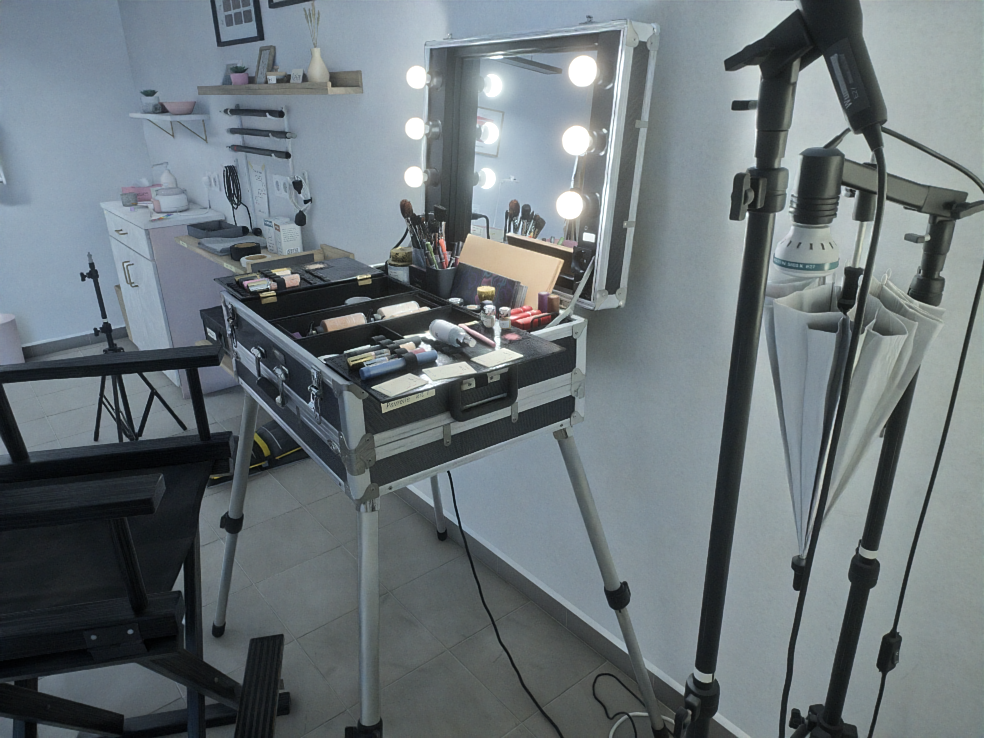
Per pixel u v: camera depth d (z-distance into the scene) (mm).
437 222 1506
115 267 4165
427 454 1149
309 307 1517
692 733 779
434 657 1850
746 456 1331
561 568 1901
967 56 902
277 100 2546
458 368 1050
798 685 1373
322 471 2753
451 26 1683
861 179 739
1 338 3687
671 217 1326
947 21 909
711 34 1169
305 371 1153
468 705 1705
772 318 816
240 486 1692
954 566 1080
